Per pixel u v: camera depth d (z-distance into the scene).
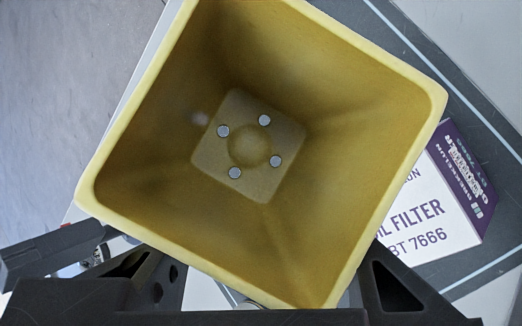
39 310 0.090
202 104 0.186
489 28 0.311
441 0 0.328
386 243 0.296
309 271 0.143
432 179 0.265
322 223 0.155
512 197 0.325
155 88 0.120
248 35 0.158
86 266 0.747
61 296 0.093
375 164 0.140
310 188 0.182
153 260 0.117
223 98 0.200
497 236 0.339
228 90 0.200
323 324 0.082
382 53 0.121
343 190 0.153
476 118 0.330
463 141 0.335
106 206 0.115
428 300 0.111
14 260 0.509
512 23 0.299
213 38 0.158
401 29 0.350
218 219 0.168
